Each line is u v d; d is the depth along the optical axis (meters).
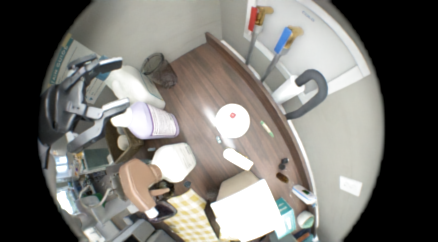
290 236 0.192
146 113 0.204
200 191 0.349
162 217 0.274
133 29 0.166
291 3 0.055
